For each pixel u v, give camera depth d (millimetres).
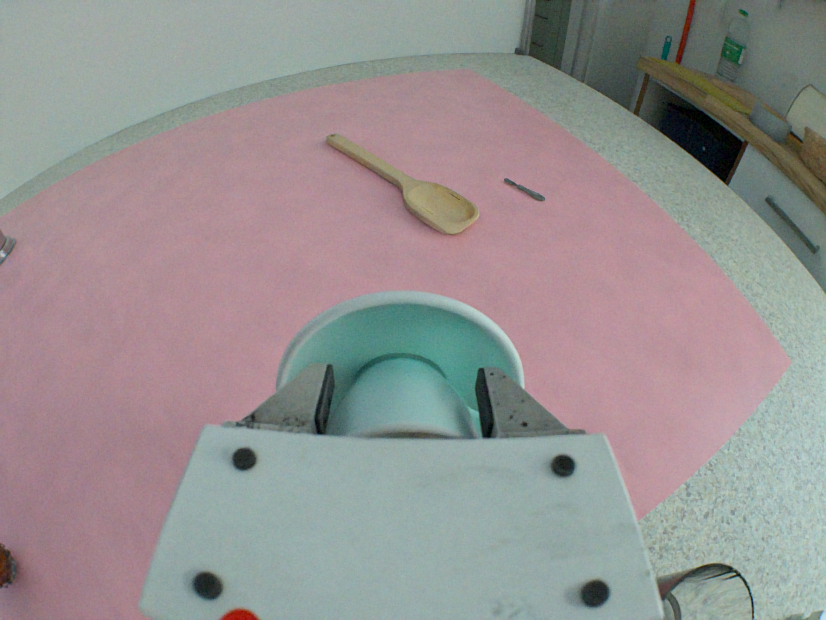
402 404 130
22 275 382
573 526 70
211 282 361
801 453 229
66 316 335
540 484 80
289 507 74
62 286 364
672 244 405
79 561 185
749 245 420
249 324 330
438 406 133
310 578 61
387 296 147
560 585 59
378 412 128
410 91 659
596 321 332
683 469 242
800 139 518
